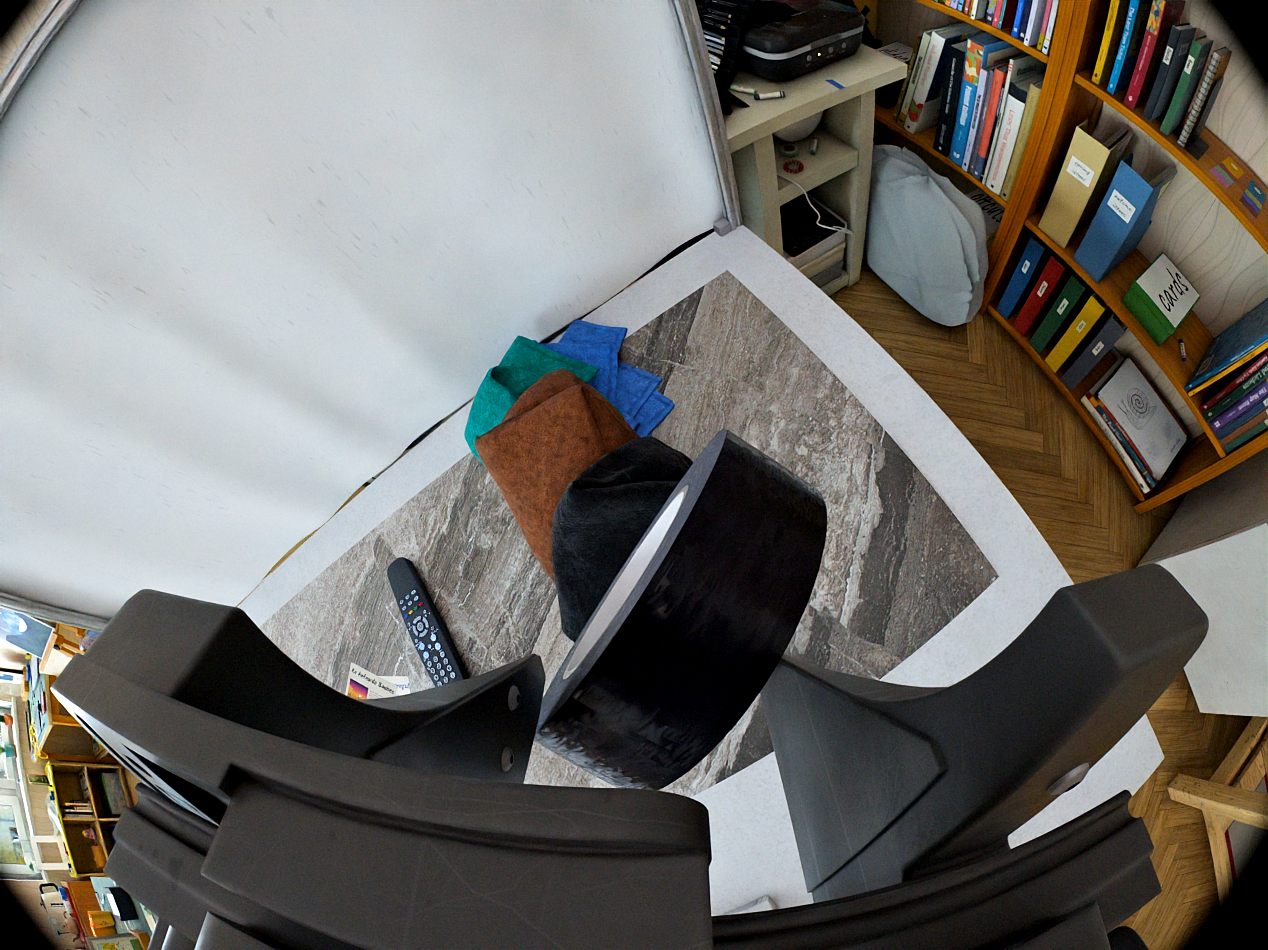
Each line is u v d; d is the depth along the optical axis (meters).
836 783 0.073
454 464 0.649
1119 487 0.898
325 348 0.487
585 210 0.528
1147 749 0.259
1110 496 0.903
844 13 0.627
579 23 0.342
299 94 0.273
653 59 0.405
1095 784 0.276
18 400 0.243
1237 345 0.409
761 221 0.981
